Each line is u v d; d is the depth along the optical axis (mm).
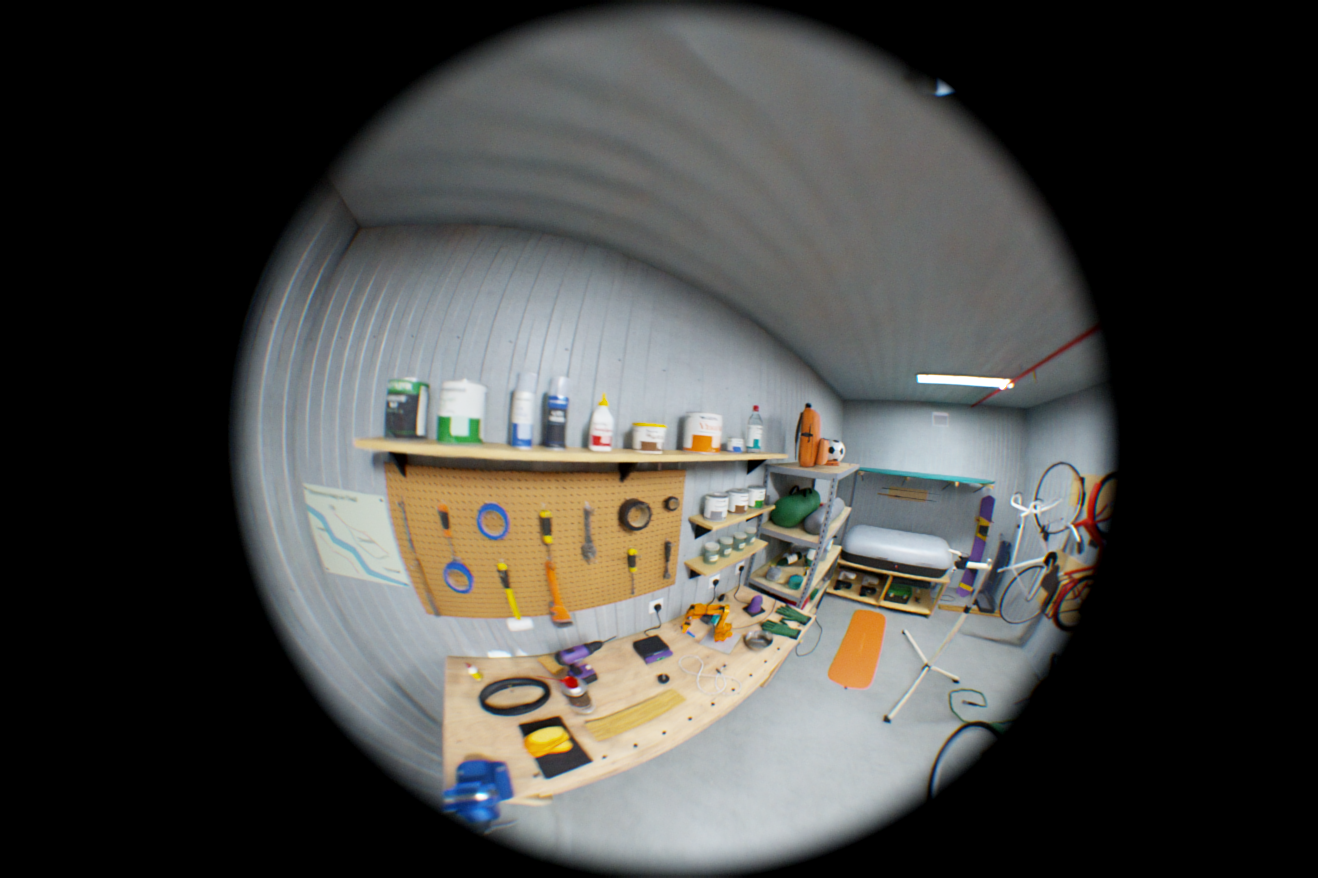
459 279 397
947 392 1260
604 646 768
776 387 1521
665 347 946
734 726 572
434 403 424
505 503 578
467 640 383
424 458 405
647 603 955
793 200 365
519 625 508
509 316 557
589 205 460
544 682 413
